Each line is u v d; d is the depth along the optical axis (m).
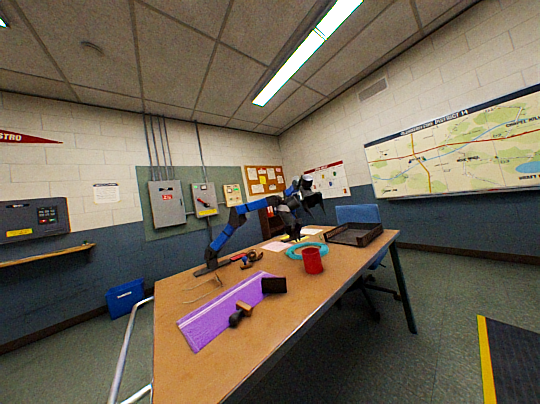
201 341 0.405
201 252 2.463
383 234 0.995
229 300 0.561
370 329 1.059
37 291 1.530
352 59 1.935
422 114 1.872
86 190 1.839
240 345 0.379
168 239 2.235
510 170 1.451
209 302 0.567
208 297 0.606
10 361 1.286
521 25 1.336
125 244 1.959
